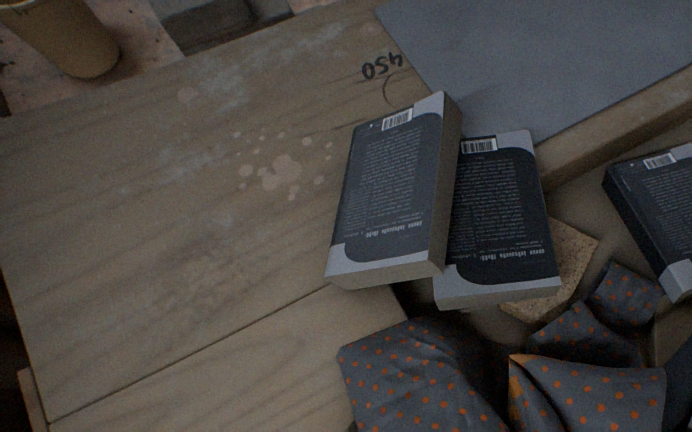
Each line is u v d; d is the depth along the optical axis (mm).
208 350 354
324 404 340
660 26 466
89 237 386
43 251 382
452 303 351
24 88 1501
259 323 362
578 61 451
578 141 422
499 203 362
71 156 413
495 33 463
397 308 366
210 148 418
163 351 354
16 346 973
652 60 451
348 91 441
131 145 418
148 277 375
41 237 386
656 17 470
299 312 365
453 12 473
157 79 444
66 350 354
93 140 419
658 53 454
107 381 346
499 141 381
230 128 426
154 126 425
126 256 381
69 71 1476
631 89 439
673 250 382
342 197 368
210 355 353
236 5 1049
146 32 1590
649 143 476
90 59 1454
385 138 364
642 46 457
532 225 355
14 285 372
